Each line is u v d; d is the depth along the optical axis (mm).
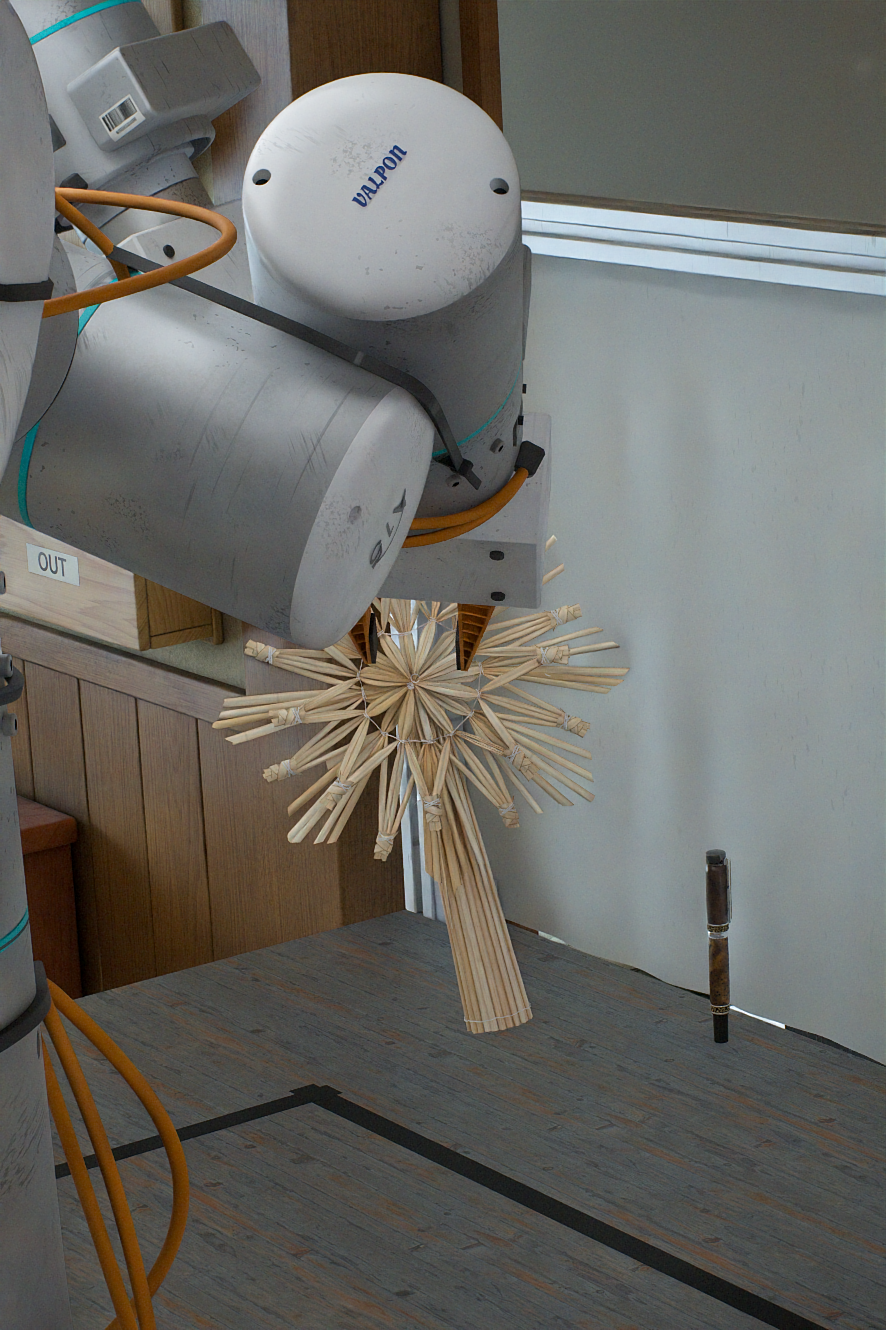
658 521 2480
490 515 1332
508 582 1405
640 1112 2320
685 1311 2011
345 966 2645
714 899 2411
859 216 2946
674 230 2338
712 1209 2155
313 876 3017
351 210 1176
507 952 1619
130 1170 2264
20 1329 873
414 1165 2249
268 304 1207
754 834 2457
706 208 2359
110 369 1171
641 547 2507
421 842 2736
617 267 2469
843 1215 2135
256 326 1196
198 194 1581
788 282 2252
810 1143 2252
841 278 2209
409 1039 2481
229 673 3093
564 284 2522
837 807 2382
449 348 1203
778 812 2432
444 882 1612
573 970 2610
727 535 2424
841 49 2925
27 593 3187
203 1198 2212
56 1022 916
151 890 3273
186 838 3200
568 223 2434
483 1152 2265
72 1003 921
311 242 1172
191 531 1170
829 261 2229
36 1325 879
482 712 1606
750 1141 2261
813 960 2436
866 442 2287
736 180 3062
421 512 1313
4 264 822
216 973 2644
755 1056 2413
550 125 3257
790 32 2971
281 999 2578
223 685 3093
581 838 2628
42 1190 880
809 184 2988
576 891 2647
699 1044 2442
